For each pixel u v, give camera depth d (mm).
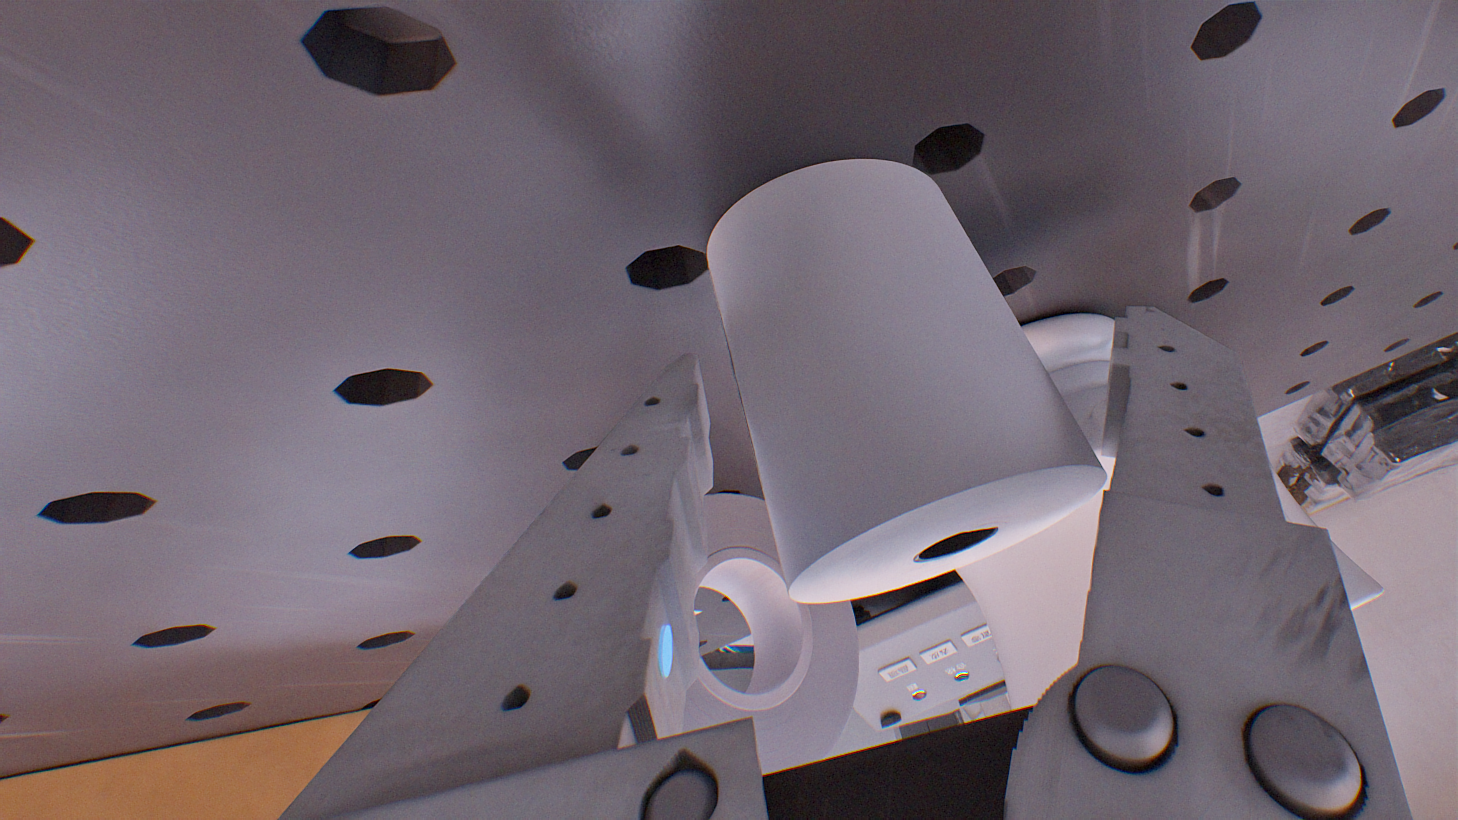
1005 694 993
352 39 84
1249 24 123
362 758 51
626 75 89
